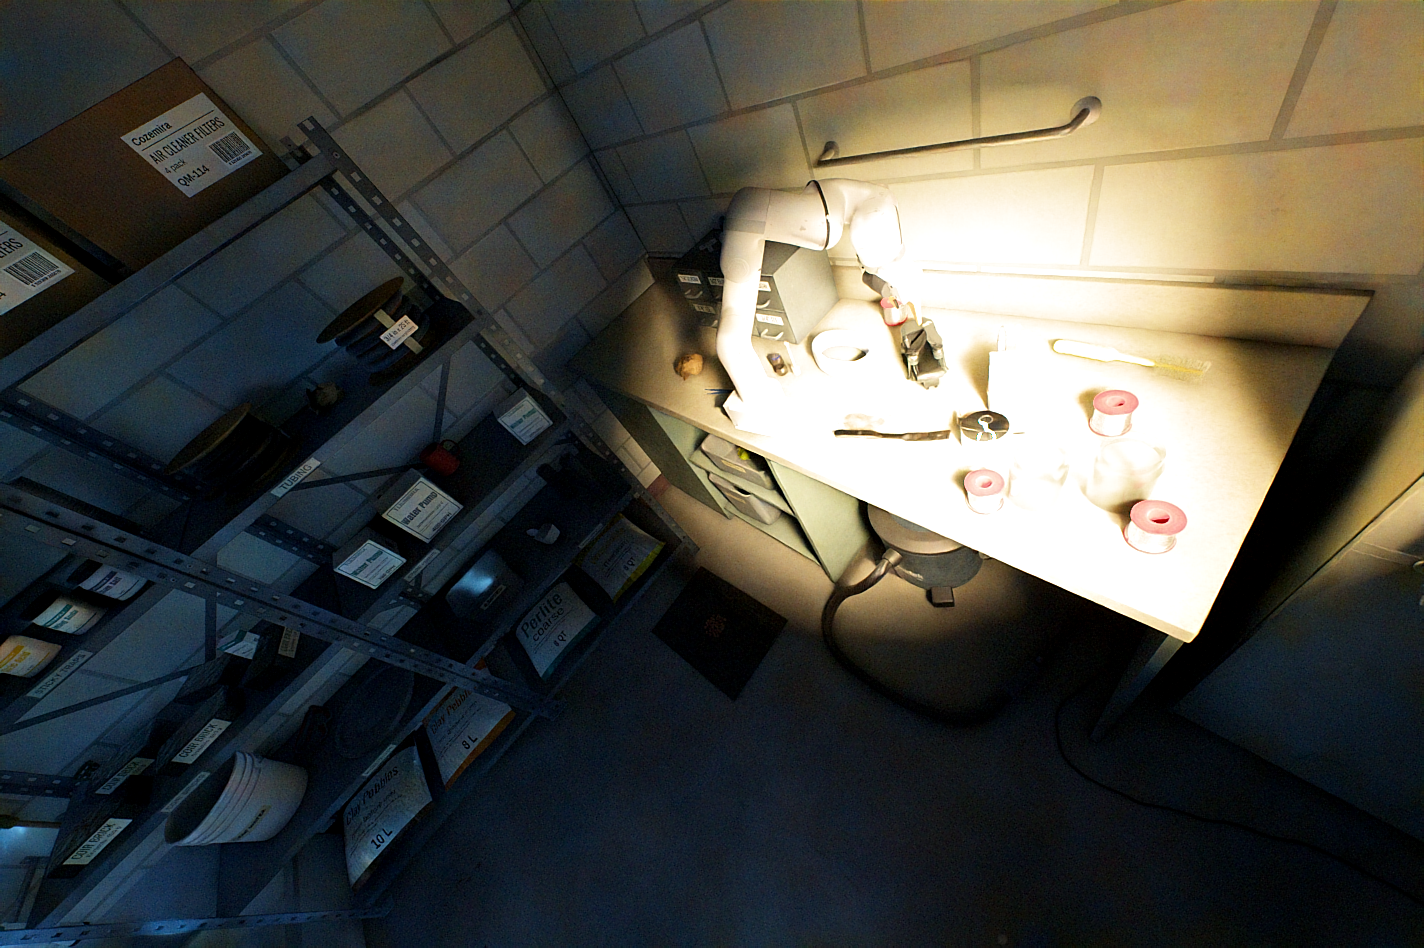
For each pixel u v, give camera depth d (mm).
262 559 1521
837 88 990
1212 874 1046
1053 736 1295
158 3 1046
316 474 1534
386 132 1357
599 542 2201
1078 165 821
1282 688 851
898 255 838
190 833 1322
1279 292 755
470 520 1444
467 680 1635
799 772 1493
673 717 1770
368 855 1706
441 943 1623
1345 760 885
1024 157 863
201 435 1162
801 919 1281
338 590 1472
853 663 1596
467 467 1615
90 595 1174
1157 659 776
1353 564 598
